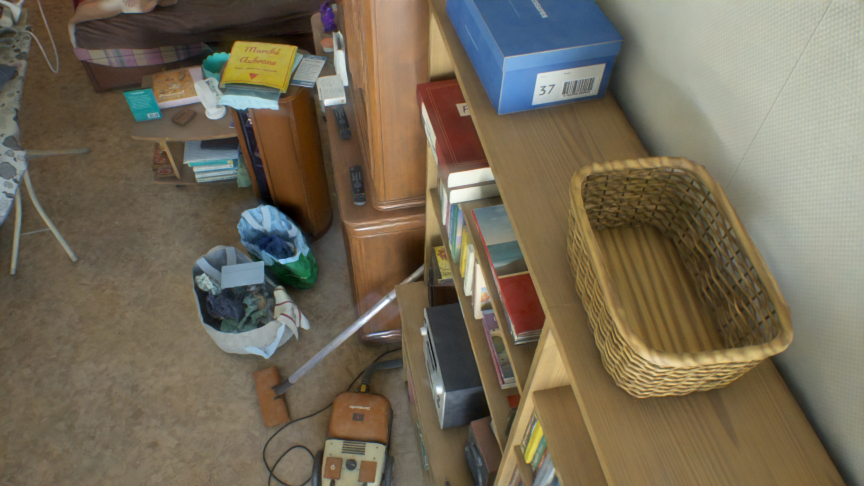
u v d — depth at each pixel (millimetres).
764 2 741
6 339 2954
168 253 3275
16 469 2581
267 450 2640
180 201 3499
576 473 951
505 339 1167
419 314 2122
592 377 781
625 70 1098
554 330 828
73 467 2589
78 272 3195
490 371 1456
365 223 2236
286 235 3167
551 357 946
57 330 2986
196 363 2886
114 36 3799
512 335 1159
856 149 643
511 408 1269
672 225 935
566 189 978
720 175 875
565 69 1041
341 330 2999
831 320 711
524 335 1119
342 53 2583
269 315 2813
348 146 2473
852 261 670
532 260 893
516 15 1059
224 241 3327
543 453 1092
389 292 2654
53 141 3790
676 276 870
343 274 3201
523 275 1176
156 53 3936
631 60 1072
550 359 951
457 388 1677
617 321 685
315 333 2988
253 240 3138
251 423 2712
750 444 730
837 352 710
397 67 1818
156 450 2636
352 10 2182
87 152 3734
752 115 791
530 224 934
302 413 2742
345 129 2501
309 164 2936
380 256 2447
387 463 2455
